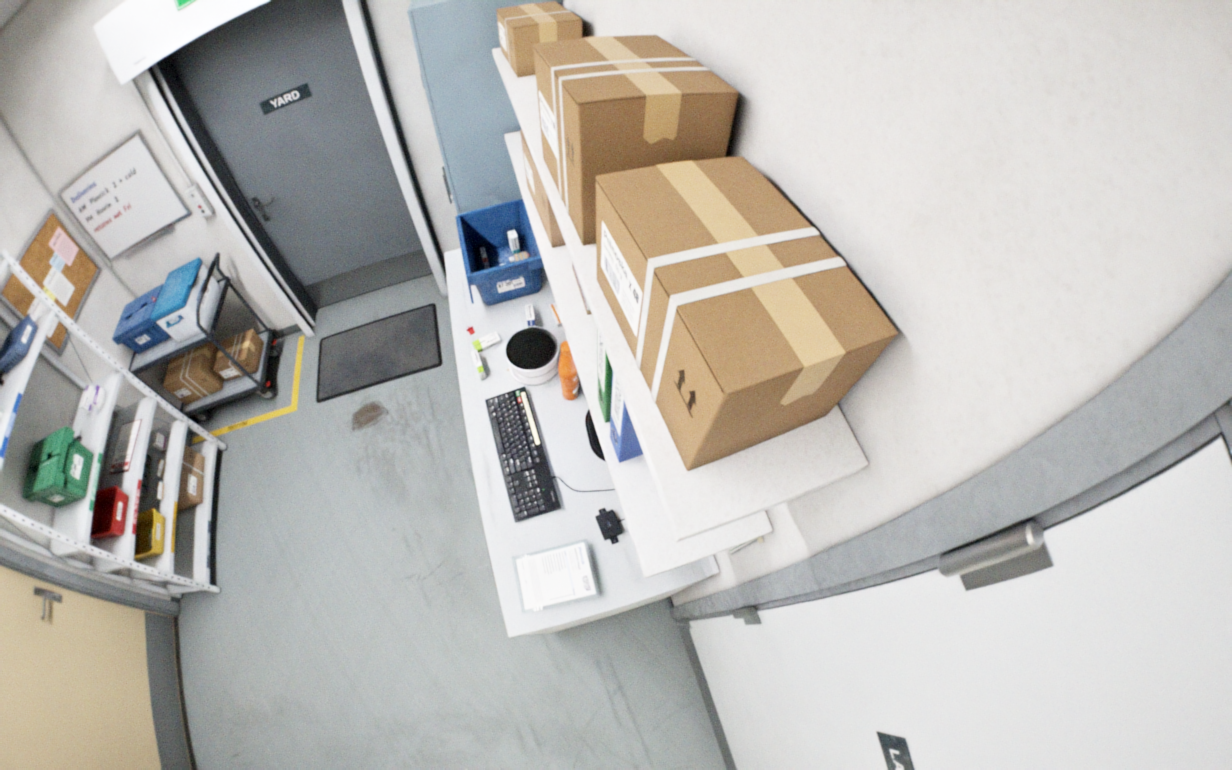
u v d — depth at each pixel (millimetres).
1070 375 206
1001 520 279
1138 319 142
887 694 471
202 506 1985
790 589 718
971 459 319
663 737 1659
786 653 800
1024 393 252
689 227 413
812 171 436
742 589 961
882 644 482
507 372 1549
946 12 195
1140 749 97
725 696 1346
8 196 710
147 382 1959
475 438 1422
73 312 1309
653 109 473
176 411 1870
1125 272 145
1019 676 254
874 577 491
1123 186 127
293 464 2289
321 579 1970
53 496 954
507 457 1368
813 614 668
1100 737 143
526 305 1638
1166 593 119
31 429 964
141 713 1148
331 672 1732
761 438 465
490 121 1436
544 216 1095
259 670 1678
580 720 1702
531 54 955
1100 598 179
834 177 406
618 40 578
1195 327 96
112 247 1535
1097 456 182
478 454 1394
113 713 964
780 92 432
